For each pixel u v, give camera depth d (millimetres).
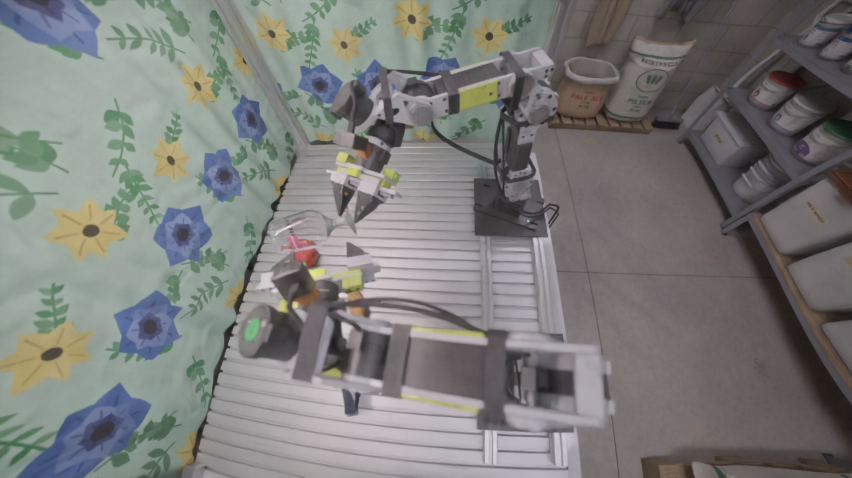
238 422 615
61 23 338
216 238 697
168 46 503
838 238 1124
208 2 583
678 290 1554
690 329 1438
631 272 1634
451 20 661
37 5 320
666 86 2185
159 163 512
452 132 1007
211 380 659
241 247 789
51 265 337
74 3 352
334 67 800
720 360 1340
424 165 985
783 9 1551
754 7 1561
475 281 764
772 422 1170
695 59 1932
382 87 412
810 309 1195
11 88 301
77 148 369
